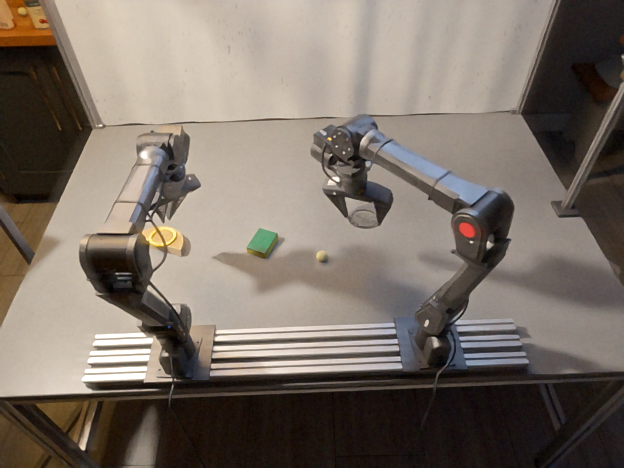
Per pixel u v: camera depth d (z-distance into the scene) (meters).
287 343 1.106
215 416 1.735
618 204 2.431
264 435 1.685
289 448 1.654
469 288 0.839
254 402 1.767
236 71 1.594
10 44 1.827
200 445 1.667
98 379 1.030
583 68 2.484
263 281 1.238
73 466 1.432
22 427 1.191
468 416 1.717
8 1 2.025
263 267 1.270
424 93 1.681
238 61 1.569
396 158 0.807
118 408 1.762
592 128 2.523
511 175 1.500
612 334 1.114
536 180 1.482
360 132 0.844
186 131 1.694
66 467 1.415
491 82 1.649
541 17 1.497
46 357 1.102
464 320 1.112
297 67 1.592
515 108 1.719
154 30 1.486
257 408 1.752
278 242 1.329
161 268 1.274
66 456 1.348
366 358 1.051
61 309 1.191
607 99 2.327
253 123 1.719
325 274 1.250
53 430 1.281
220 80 1.614
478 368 1.050
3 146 2.227
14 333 1.147
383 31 1.517
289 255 1.296
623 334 1.113
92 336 1.137
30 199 2.535
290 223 1.377
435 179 0.770
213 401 1.773
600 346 1.094
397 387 1.095
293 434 1.686
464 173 1.511
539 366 1.063
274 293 1.212
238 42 1.522
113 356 1.072
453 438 1.666
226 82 1.620
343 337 1.095
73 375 1.071
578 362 1.068
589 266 1.251
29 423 1.174
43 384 1.058
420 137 1.643
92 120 1.683
